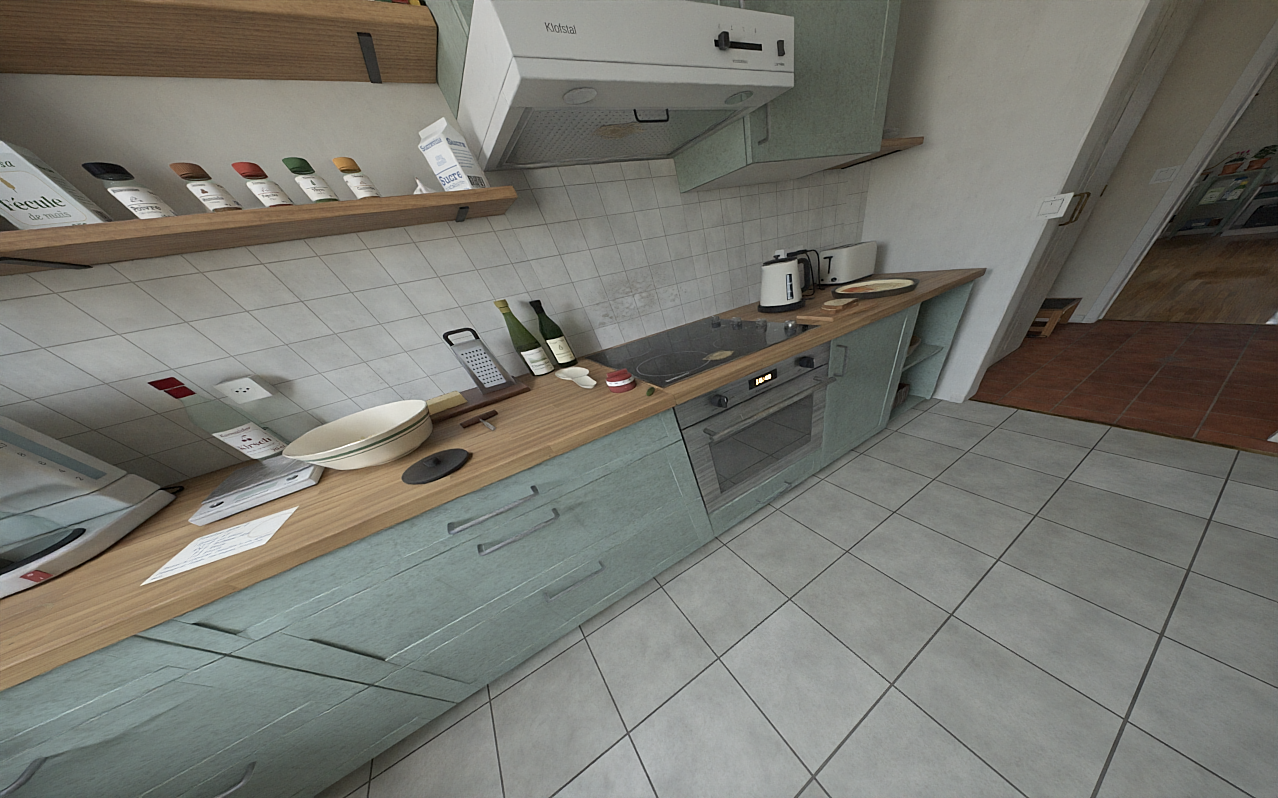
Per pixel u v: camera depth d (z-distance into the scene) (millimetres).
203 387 732
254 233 599
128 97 543
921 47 1185
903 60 1235
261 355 756
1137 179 1935
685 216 1134
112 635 403
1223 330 1969
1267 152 3566
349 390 871
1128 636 789
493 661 848
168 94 559
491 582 717
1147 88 1330
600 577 923
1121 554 956
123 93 539
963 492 1255
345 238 740
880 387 1328
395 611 624
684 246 1185
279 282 719
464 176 697
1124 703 693
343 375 850
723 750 740
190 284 658
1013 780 630
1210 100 1658
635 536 913
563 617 919
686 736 773
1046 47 1001
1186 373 1662
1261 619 773
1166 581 875
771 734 749
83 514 590
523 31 448
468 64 558
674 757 744
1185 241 3976
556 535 755
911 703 753
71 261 550
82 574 503
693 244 1200
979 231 1347
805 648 889
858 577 1036
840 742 718
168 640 451
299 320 762
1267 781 579
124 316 635
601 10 478
